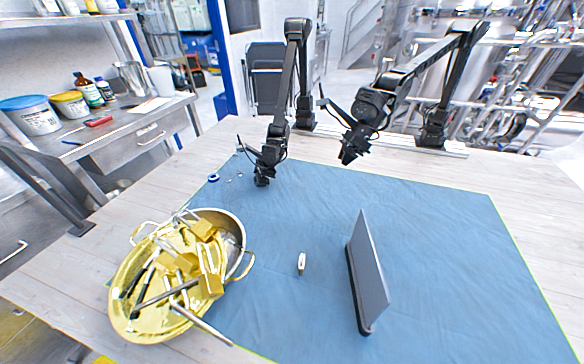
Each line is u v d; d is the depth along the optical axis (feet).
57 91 3.604
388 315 1.727
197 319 1.454
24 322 2.471
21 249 2.218
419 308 1.763
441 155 3.507
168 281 1.631
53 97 3.315
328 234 2.339
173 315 1.520
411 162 3.367
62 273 2.043
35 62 3.298
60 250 2.237
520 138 6.756
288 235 2.336
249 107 8.939
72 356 3.444
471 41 2.107
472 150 3.610
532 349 1.547
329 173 3.174
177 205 2.716
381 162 3.379
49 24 2.815
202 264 1.601
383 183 2.982
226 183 3.030
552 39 4.387
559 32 4.290
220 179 3.102
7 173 2.361
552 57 5.451
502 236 2.287
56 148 2.765
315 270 2.026
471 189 2.867
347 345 1.580
